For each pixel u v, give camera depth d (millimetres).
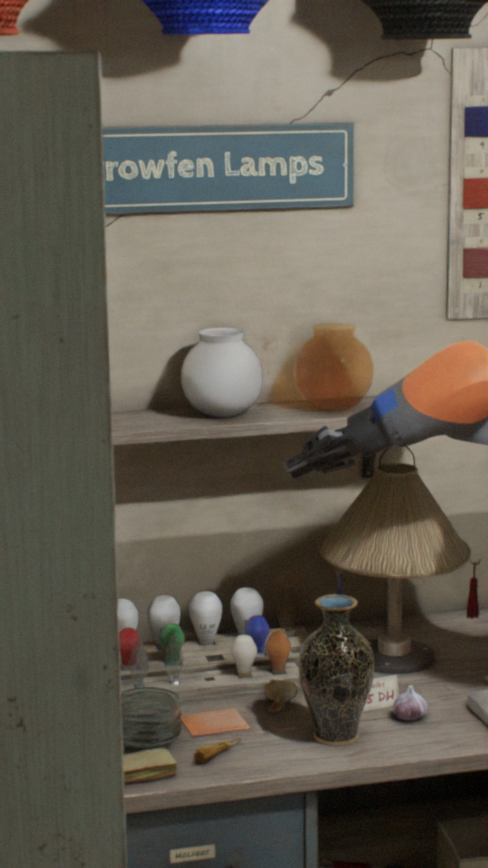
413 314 2774
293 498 2800
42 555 939
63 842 987
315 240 2698
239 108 2612
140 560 2755
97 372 922
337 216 2698
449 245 2750
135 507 2730
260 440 2758
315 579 2847
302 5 2598
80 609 953
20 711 959
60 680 961
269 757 2299
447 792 2979
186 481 2742
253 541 2800
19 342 906
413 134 2697
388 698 2479
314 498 2810
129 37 2541
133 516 2733
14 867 982
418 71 2674
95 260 906
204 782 2219
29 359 910
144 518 2739
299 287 2711
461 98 2691
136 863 2225
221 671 2572
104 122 2563
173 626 2580
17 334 905
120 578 2754
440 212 2742
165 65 2566
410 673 2619
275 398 2747
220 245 2659
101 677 967
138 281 2638
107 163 2563
